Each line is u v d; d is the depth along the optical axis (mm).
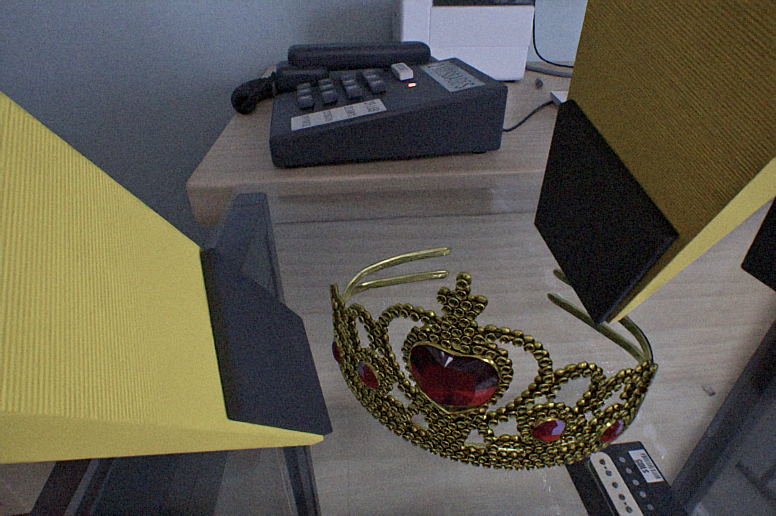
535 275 415
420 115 348
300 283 396
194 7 663
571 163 60
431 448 147
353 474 567
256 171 354
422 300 420
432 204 365
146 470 154
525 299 430
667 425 569
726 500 1073
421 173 352
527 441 135
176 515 154
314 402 72
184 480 163
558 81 617
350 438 526
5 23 653
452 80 385
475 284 415
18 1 640
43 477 902
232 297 57
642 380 136
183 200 829
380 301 416
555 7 706
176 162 789
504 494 627
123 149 768
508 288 421
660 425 568
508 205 372
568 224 69
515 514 662
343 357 168
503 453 142
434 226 376
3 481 799
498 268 407
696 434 587
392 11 632
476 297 111
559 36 730
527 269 411
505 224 382
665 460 616
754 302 461
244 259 265
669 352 492
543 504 653
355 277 214
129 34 675
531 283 420
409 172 352
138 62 697
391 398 149
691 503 636
